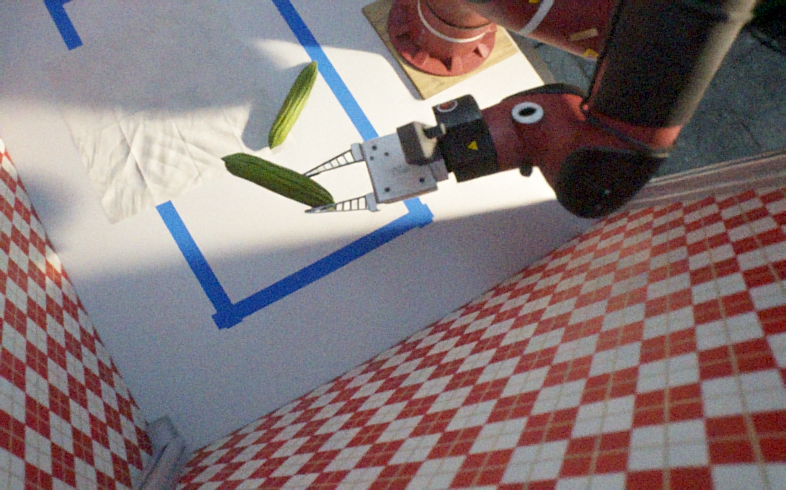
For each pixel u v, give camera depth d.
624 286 0.565
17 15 0.977
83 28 0.974
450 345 0.712
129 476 0.660
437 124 0.518
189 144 0.930
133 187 0.913
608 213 0.469
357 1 1.000
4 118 0.933
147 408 0.836
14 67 0.954
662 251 0.599
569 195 0.468
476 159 0.575
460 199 0.924
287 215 0.911
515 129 0.553
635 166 0.414
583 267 0.717
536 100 0.555
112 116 0.937
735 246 0.497
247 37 0.977
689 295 0.456
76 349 0.745
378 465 0.468
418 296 0.887
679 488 0.258
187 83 0.955
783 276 0.398
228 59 0.966
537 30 0.635
